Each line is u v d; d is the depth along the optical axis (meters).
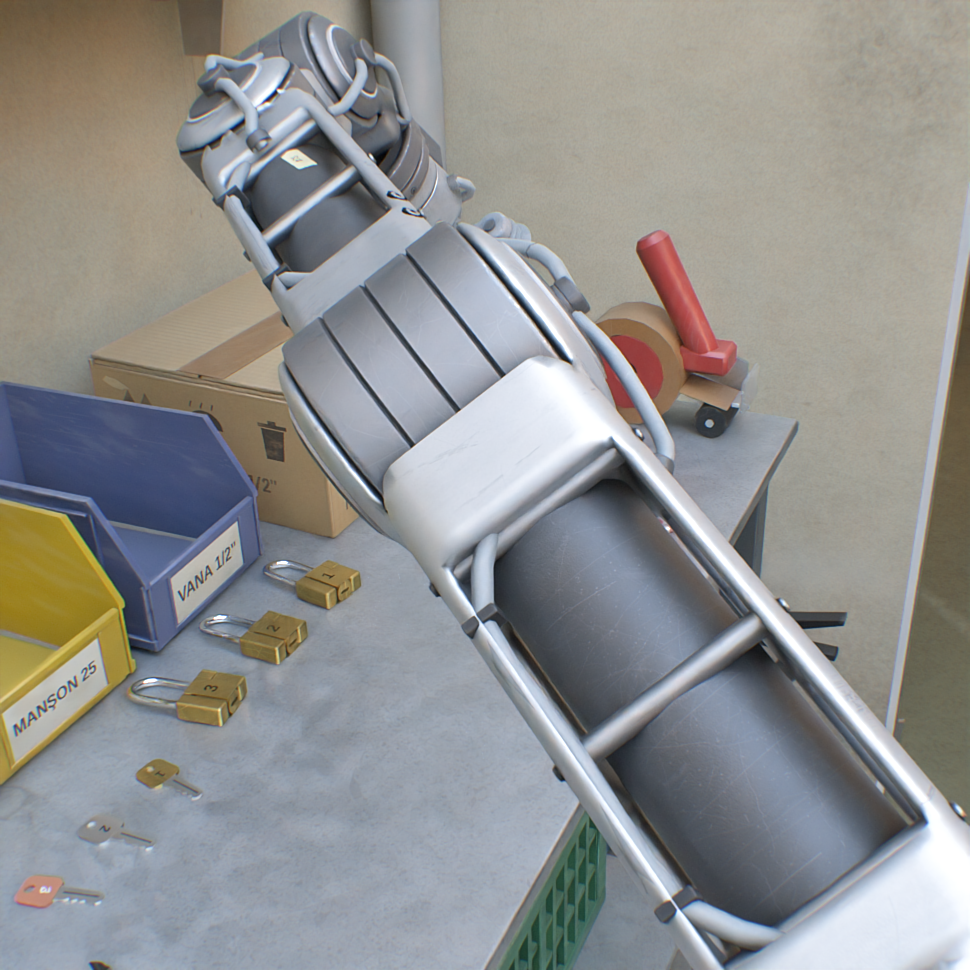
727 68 1.440
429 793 0.812
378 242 0.480
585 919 1.492
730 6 1.408
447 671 0.923
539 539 0.394
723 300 1.568
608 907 1.550
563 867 1.367
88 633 0.872
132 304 1.249
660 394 1.239
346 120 0.688
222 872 0.758
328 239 0.520
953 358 1.720
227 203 0.574
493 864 0.758
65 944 0.713
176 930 0.720
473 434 0.403
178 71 1.248
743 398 1.220
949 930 0.307
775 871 0.336
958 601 2.489
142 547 1.071
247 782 0.826
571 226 1.607
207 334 1.157
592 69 1.505
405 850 0.769
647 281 1.598
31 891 0.748
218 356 1.109
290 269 0.510
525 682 0.371
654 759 0.361
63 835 0.788
